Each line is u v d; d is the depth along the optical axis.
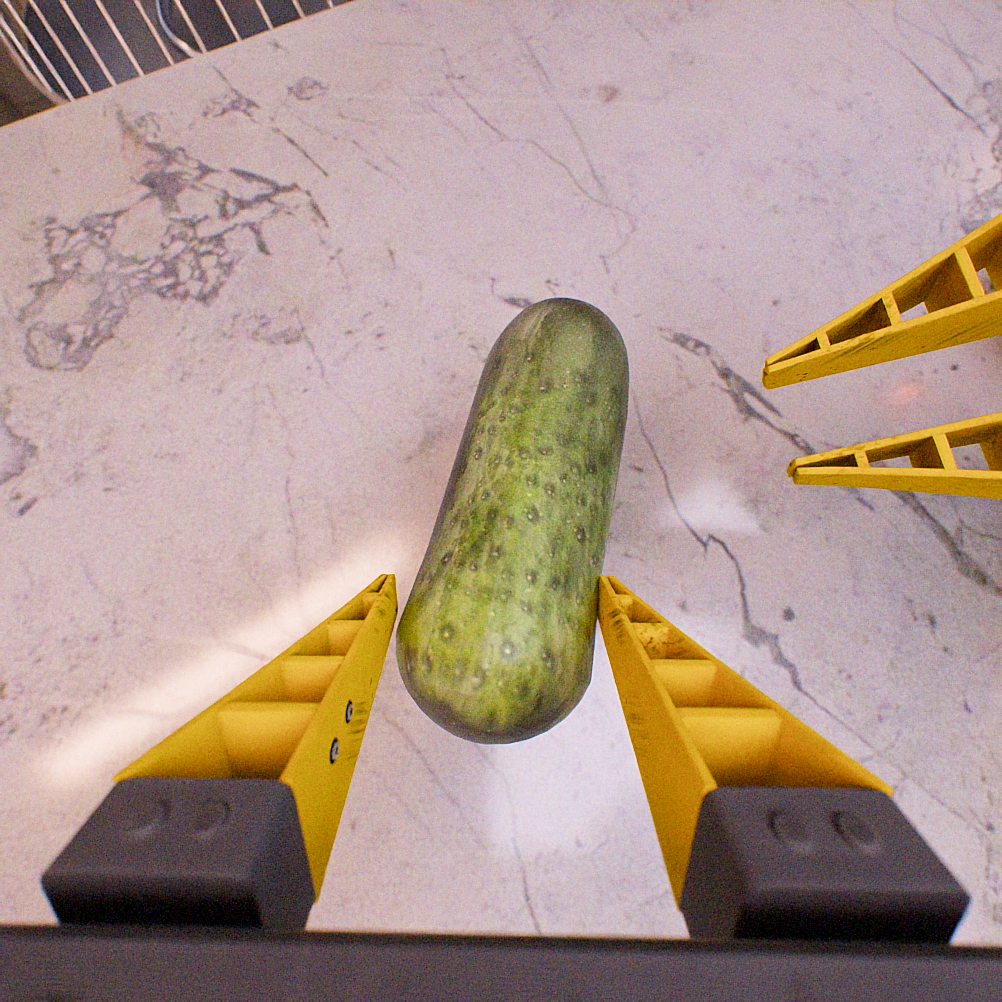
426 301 0.293
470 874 0.208
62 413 0.256
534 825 0.215
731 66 0.378
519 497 0.123
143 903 0.057
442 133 0.335
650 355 0.294
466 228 0.312
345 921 0.200
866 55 0.395
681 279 0.313
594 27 0.380
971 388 0.304
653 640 0.105
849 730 0.237
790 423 0.287
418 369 0.279
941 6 0.423
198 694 0.221
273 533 0.245
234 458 0.255
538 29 0.375
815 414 0.290
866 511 0.273
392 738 0.222
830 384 0.297
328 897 0.202
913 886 0.053
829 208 0.341
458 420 0.271
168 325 0.276
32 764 0.208
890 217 0.343
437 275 0.299
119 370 0.265
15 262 0.281
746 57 0.383
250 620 0.232
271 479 0.253
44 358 0.264
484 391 0.151
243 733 0.081
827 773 0.071
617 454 0.144
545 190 0.326
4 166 0.300
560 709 0.114
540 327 0.147
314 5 0.731
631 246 0.318
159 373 0.267
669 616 0.247
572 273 0.308
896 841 0.058
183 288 0.284
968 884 0.221
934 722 0.241
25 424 0.253
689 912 0.069
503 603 0.111
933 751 0.237
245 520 0.246
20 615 0.225
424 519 0.253
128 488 0.247
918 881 0.054
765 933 0.056
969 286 0.101
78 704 0.216
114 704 0.217
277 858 0.061
